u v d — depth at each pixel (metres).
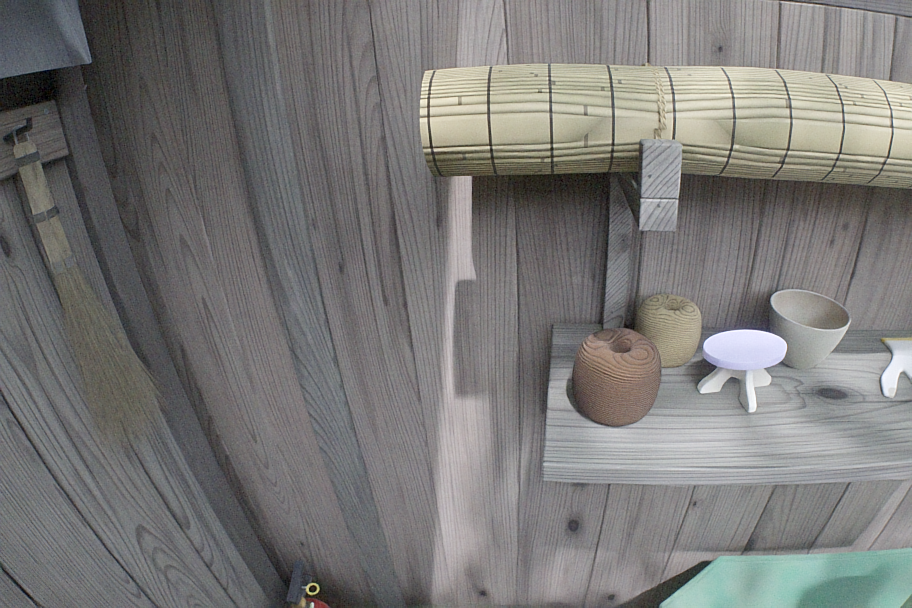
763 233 0.539
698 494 0.759
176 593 0.755
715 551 0.824
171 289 0.791
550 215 0.593
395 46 0.534
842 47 0.416
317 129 0.603
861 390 0.455
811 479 0.386
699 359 0.551
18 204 0.496
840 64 0.425
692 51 0.466
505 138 0.352
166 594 0.730
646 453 0.434
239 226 0.698
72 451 0.579
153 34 0.578
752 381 0.462
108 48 0.599
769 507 0.745
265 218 0.666
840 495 0.701
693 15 0.447
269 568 1.025
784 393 0.475
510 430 0.772
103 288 0.645
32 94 0.494
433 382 0.757
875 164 0.298
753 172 0.337
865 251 0.513
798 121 0.297
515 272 0.641
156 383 0.729
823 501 0.715
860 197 0.485
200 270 0.755
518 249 0.624
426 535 0.961
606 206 0.572
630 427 0.467
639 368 0.435
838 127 0.290
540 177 0.574
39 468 0.522
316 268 0.698
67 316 0.526
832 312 0.505
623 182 0.420
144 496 0.710
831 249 0.524
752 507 0.751
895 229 0.489
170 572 0.748
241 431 0.930
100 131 0.671
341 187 0.635
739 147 0.319
